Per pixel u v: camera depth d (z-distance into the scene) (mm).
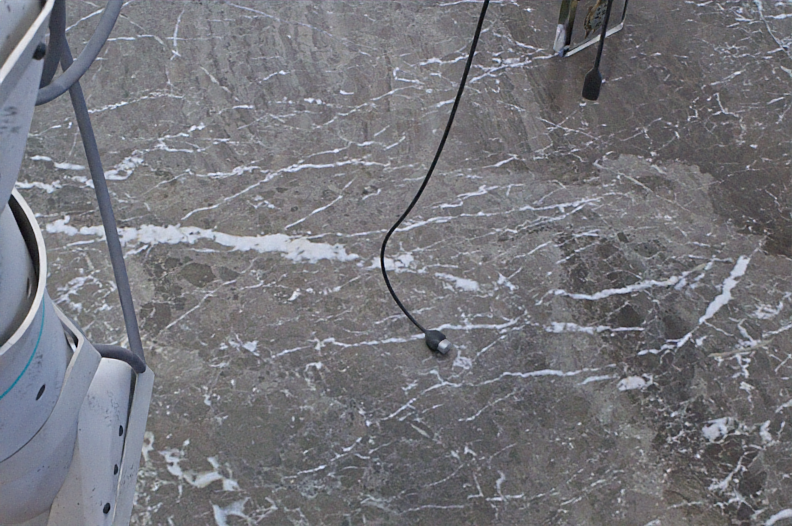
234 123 1539
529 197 1485
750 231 1460
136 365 878
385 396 1378
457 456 1346
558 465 1340
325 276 1444
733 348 1395
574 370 1387
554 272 1441
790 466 1334
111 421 855
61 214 1488
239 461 1349
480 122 1533
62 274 1452
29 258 692
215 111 1548
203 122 1541
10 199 695
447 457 1346
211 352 1405
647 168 1500
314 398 1379
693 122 1528
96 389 844
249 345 1408
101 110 1552
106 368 872
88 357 787
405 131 1529
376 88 1558
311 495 1331
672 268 1440
